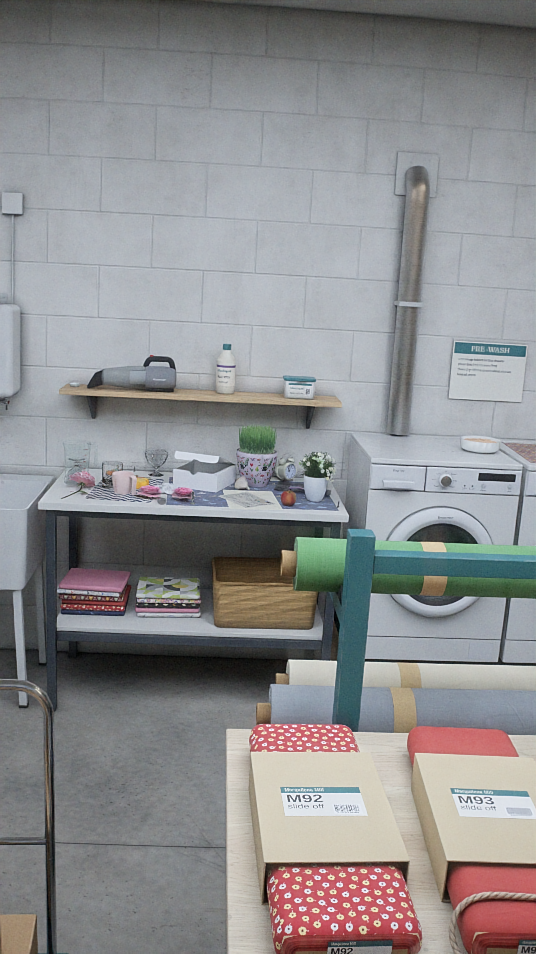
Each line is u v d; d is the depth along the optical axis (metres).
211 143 3.658
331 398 3.838
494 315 3.870
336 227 3.757
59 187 3.671
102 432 3.911
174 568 4.066
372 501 3.391
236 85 3.611
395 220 3.761
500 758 1.531
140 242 3.736
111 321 3.805
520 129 3.697
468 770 1.488
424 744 1.588
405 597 3.435
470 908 1.166
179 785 3.095
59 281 3.757
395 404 3.835
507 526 3.438
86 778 3.102
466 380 3.921
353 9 3.521
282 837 1.280
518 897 1.175
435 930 1.203
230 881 1.285
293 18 3.561
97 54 3.560
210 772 3.190
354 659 1.759
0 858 2.639
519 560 1.733
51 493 3.470
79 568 3.837
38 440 3.906
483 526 3.437
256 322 3.833
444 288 3.834
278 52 3.589
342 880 1.205
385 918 1.133
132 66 3.576
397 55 3.610
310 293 3.815
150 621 3.640
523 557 1.752
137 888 2.548
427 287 3.830
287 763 1.482
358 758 1.510
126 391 3.697
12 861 2.629
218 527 4.031
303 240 3.763
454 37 3.603
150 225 3.722
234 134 3.654
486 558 1.733
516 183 3.747
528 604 3.515
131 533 4.020
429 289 3.833
